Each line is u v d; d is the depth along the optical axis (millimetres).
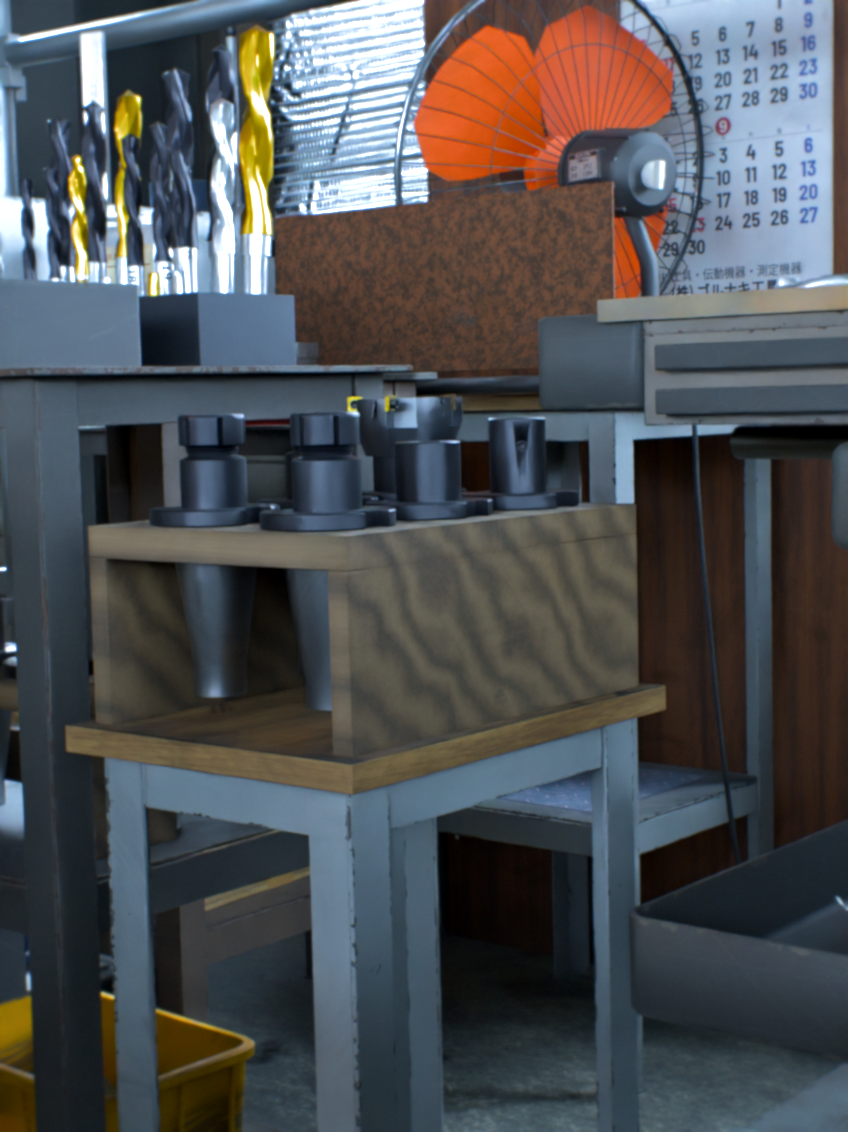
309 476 1372
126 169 1903
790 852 1505
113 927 1497
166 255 1875
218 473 1445
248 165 1850
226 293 1801
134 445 2837
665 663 2941
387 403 1600
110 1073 1988
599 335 1744
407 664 1358
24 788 1552
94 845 1564
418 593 1365
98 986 1574
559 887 3004
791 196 2729
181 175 1912
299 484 1378
